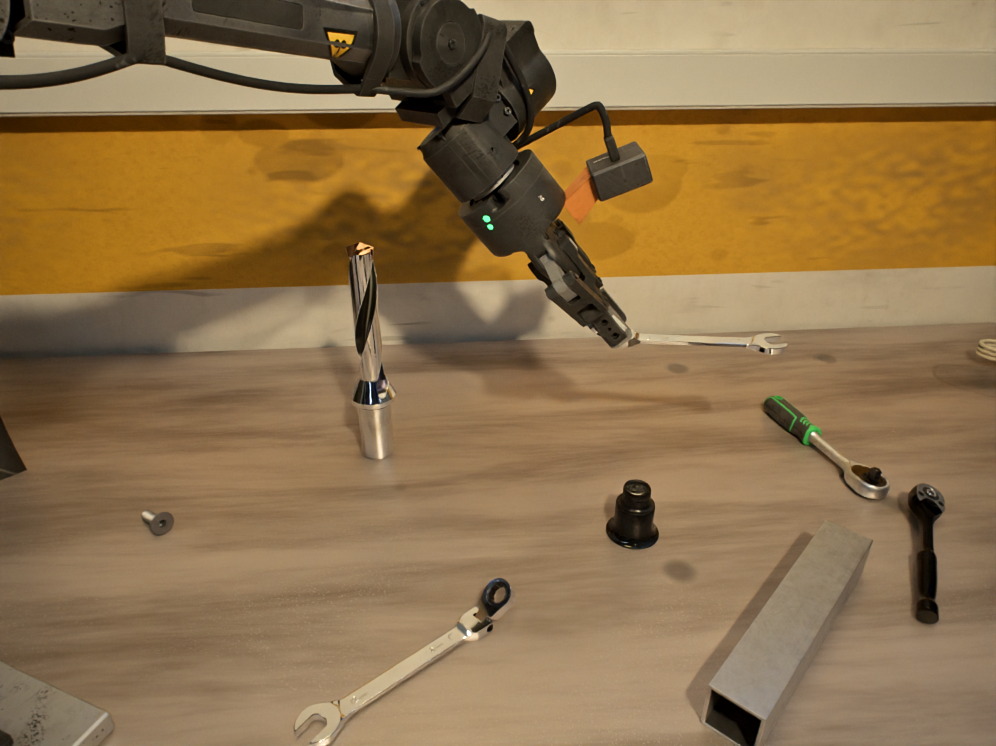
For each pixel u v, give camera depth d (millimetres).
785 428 717
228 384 807
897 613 501
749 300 931
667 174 842
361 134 790
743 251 898
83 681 450
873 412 751
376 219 837
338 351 885
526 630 487
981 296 960
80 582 527
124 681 450
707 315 937
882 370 839
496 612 483
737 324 947
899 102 786
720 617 497
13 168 774
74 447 690
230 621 494
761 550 559
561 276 514
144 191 798
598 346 898
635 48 773
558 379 818
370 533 577
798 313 947
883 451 685
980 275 944
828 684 448
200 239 829
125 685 447
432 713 429
